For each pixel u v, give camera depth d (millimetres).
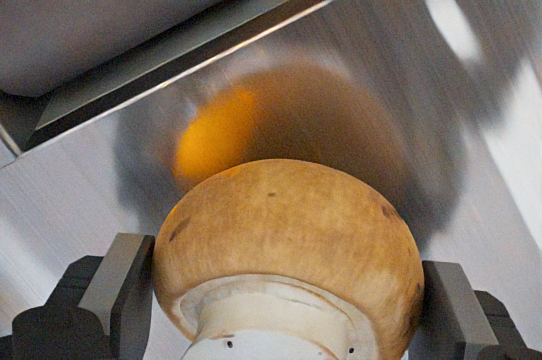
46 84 180
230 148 173
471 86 165
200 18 186
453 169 174
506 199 177
